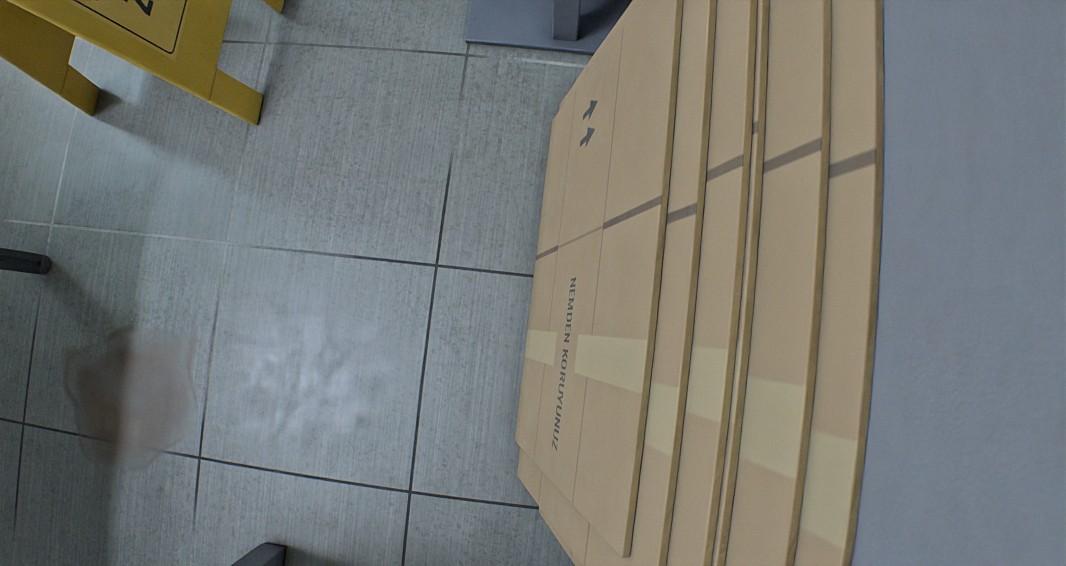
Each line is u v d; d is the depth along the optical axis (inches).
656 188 16.81
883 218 10.30
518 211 32.74
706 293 14.36
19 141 33.14
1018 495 6.32
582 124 26.16
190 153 33.03
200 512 31.31
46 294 32.33
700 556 12.80
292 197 32.81
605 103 22.99
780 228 12.58
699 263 14.92
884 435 9.47
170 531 31.21
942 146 8.62
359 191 32.83
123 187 32.87
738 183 13.46
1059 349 6.01
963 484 7.33
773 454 11.74
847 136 11.08
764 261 13.06
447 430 31.76
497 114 33.21
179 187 32.86
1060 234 6.15
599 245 21.43
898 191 9.85
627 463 16.22
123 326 32.18
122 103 33.32
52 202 32.80
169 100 33.32
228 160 32.99
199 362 32.02
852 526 9.79
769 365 12.35
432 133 33.11
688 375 14.67
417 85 33.35
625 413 16.89
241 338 32.14
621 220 19.43
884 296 10.02
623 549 15.70
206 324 32.20
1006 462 6.60
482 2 33.30
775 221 12.80
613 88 22.18
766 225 13.14
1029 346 6.48
